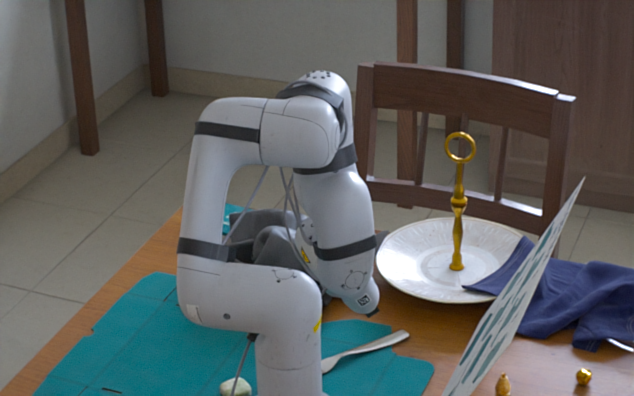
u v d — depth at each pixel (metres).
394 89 2.423
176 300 2.000
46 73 4.041
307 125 1.500
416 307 1.969
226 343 1.893
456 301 1.900
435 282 1.983
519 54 3.613
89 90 4.077
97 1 4.263
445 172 3.997
